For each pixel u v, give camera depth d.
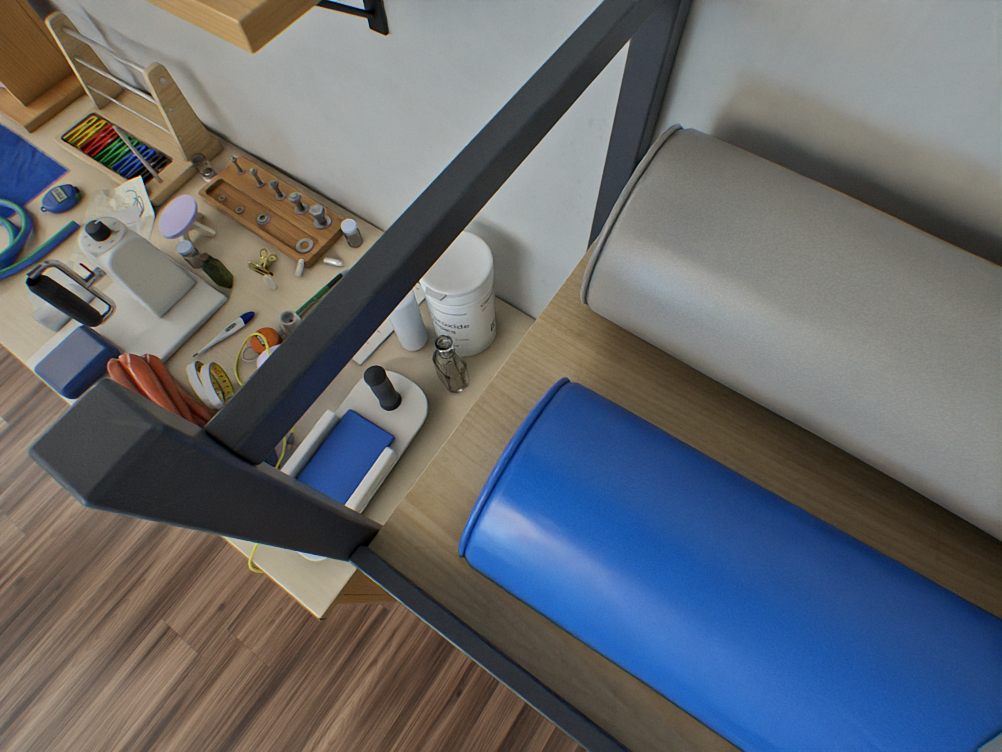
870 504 0.387
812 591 0.291
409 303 0.763
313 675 1.439
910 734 0.265
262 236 0.974
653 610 0.300
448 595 0.370
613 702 0.341
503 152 0.255
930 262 0.299
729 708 0.297
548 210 0.653
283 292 0.947
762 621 0.286
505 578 0.343
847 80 0.349
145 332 0.903
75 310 0.799
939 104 0.328
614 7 0.294
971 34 0.293
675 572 0.298
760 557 0.299
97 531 1.610
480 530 0.333
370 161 0.819
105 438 0.150
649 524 0.306
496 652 0.339
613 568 0.305
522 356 0.443
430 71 0.579
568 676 0.348
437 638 1.468
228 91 0.917
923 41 0.309
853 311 0.300
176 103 0.968
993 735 0.260
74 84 1.159
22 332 0.929
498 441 0.414
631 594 0.303
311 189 1.049
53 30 0.980
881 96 0.344
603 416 0.350
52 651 1.478
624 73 0.404
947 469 0.308
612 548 0.306
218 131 1.097
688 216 0.324
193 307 0.921
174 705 1.418
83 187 1.062
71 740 1.390
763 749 0.300
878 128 0.361
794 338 0.315
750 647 0.286
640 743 0.332
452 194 0.243
